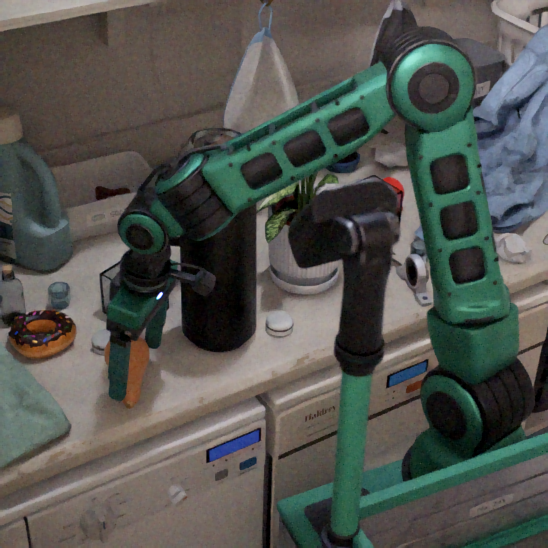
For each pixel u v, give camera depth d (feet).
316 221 3.220
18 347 5.232
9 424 4.784
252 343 5.414
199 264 5.026
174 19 6.568
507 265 6.064
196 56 6.791
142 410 4.974
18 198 5.710
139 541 5.262
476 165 4.162
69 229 5.896
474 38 8.086
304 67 7.320
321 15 7.177
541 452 4.392
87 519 4.889
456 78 3.980
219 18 6.744
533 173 6.516
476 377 4.490
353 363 3.423
